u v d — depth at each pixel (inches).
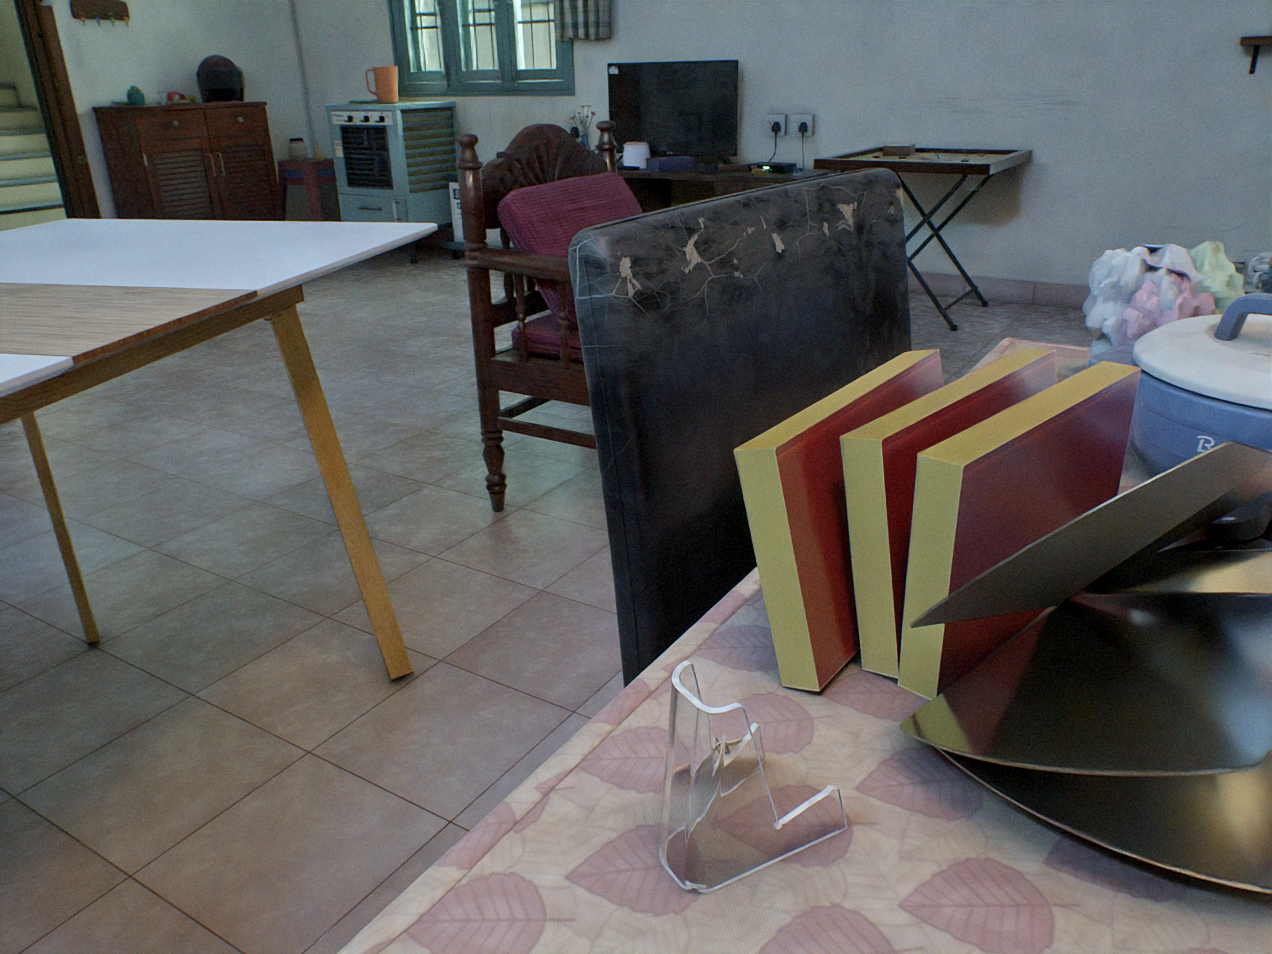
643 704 16.44
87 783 59.15
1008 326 157.33
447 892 12.75
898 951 11.73
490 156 224.39
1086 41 153.90
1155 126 152.82
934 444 16.82
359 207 220.98
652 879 12.85
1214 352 22.87
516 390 87.87
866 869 12.93
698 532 22.60
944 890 12.58
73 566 69.85
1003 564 12.68
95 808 57.10
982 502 15.45
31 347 36.75
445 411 123.25
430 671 69.54
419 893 12.71
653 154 201.70
